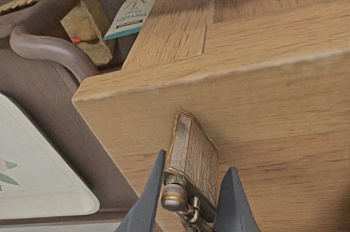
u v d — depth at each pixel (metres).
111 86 0.151
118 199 0.544
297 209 0.197
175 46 0.190
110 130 0.165
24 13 0.301
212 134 0.158
